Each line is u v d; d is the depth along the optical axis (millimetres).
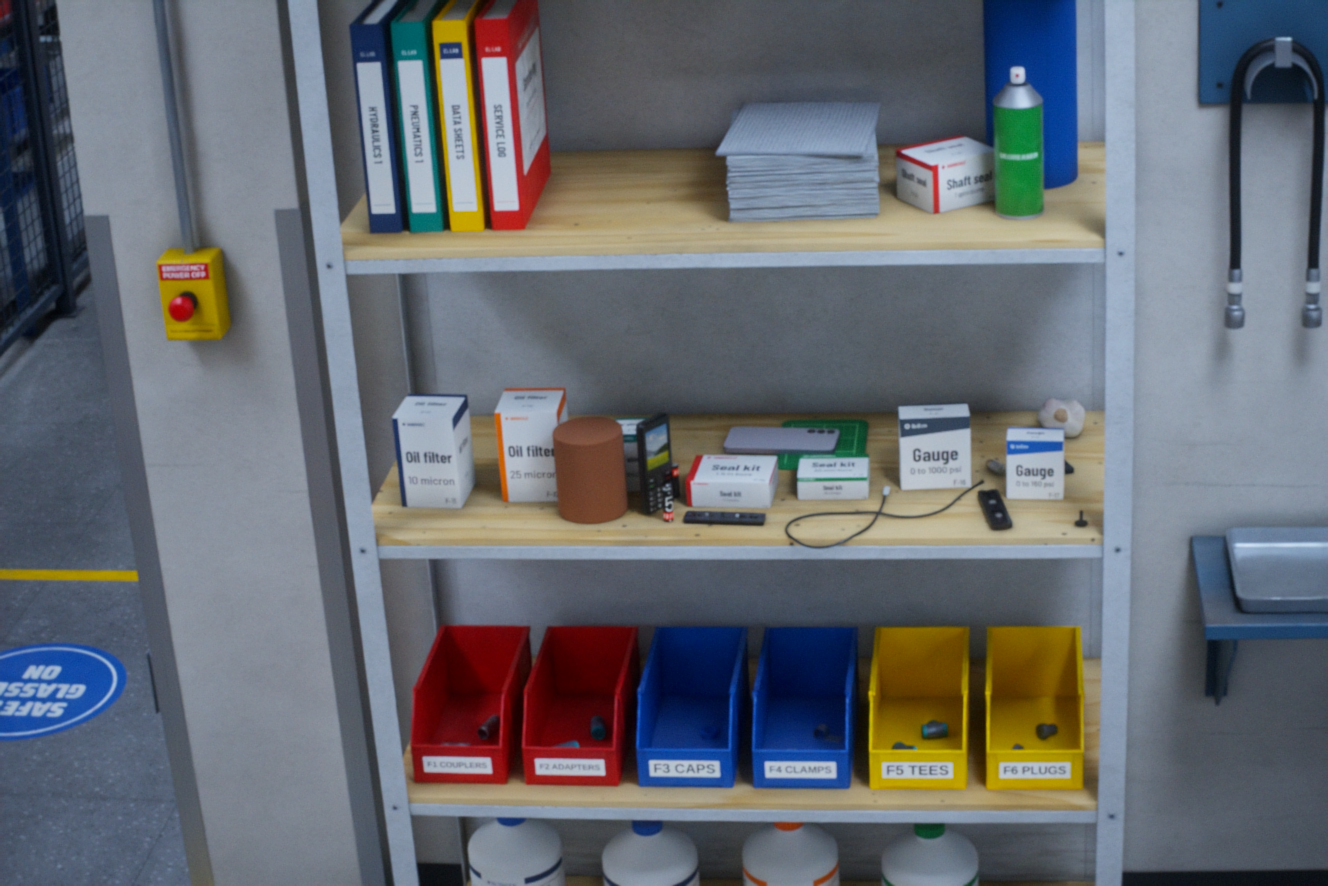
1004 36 3327
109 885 4411
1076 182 3416
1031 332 3720
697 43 3614
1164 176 3606
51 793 4723
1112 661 3420
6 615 5453
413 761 3684
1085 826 4042
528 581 3996
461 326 3838
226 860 4163
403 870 3711
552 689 3881
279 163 3656
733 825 4126
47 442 6372
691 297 3770
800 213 3330
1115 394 3266
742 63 3617
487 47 3276
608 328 3807
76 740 4913
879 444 3689
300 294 3733
